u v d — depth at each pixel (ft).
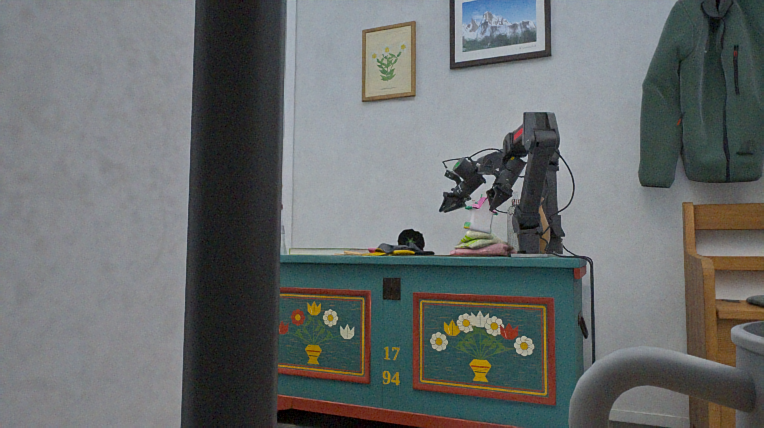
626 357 0.581
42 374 0.496
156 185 0.626
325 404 6.018
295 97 8.696
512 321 5.302
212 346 0.314
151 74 0.623
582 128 6.893
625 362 0.578
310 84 8.598
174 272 0.649
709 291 4.993
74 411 0.524
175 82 0.657
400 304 5.787
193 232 0.329
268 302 0.329
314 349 6.167
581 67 6.952
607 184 6.726
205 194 0.321
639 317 6.475
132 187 0.594
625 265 6.578
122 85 0.585
